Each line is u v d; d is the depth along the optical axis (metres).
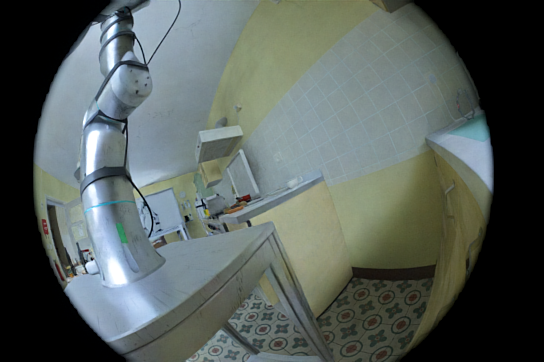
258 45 0.932
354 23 0.331
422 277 0.300
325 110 0.730
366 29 0.308
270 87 1.015
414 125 0.356
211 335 0.065
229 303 0.105
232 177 1.968
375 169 0.587
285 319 0.658
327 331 0.418
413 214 0.426
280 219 0.646
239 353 0.375
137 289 0.083
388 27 0.202
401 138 0.432
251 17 0.826
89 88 0.464
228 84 1.533
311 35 0.566
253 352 0.304
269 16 0.691
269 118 1.142
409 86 0.304
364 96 0.518
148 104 1.393
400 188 0.484
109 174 0.137
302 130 0.914
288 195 0.705
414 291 0.274
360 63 0.451
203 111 2.212
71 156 0.780
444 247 0.156
